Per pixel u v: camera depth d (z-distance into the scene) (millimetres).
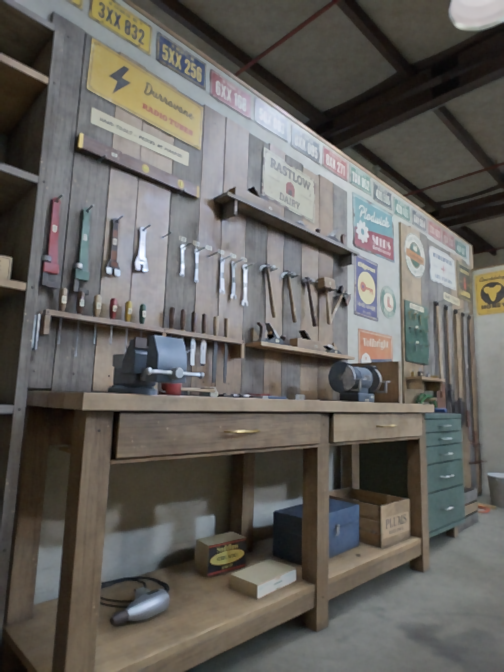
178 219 2100
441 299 4220
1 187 1315
